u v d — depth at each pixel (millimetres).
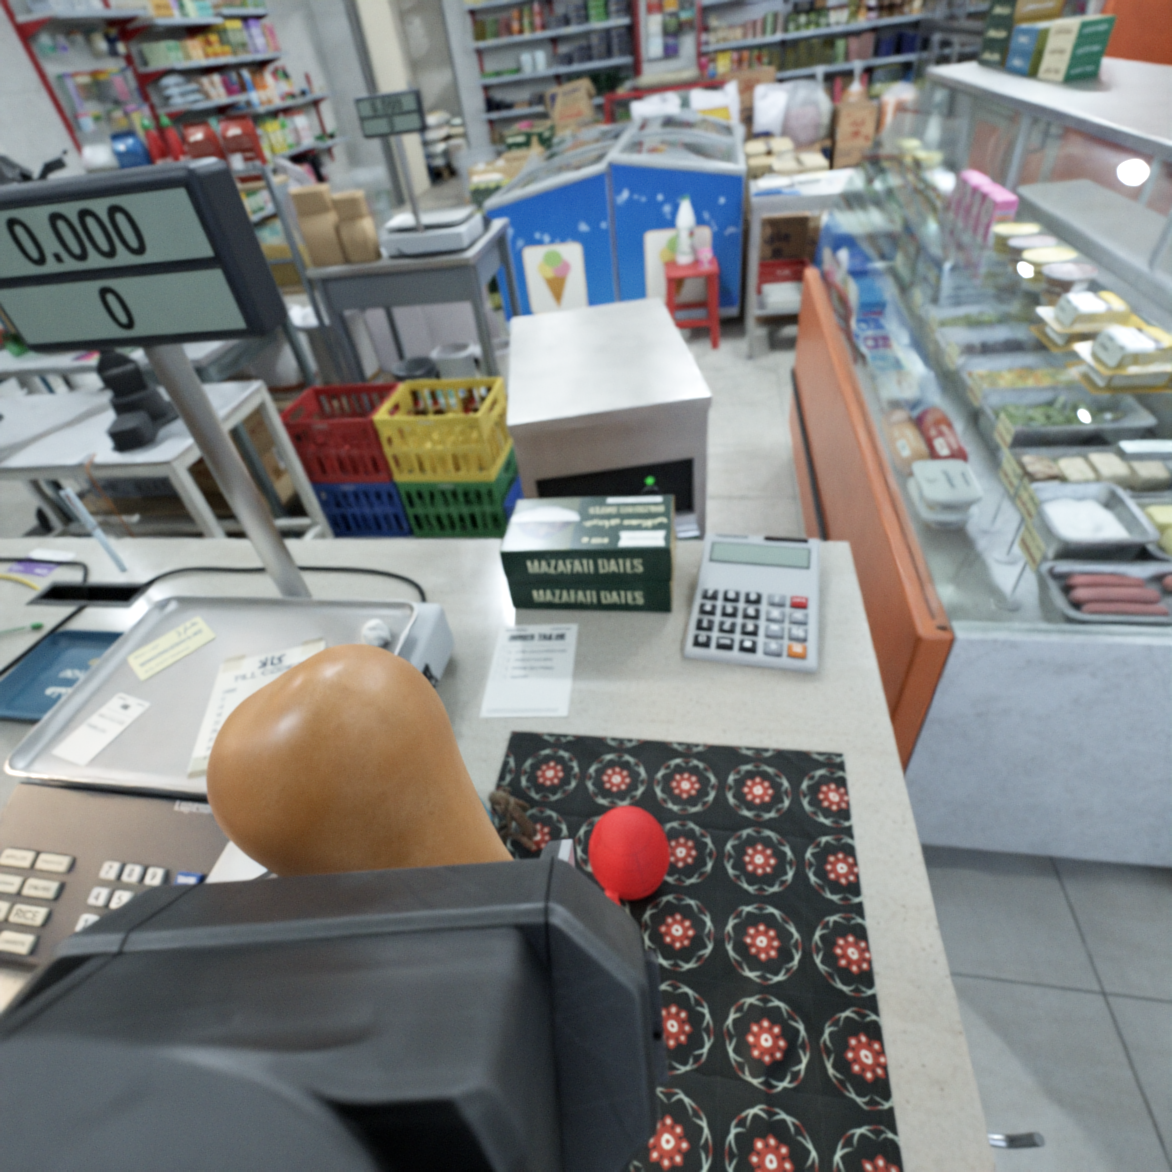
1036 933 1237
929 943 447
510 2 6693
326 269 2370
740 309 3958
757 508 2383
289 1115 57
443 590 805
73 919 492
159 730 565
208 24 5295
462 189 8630
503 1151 73
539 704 647
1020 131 1860
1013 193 1286
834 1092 391
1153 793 1072
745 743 585
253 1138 53
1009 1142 436
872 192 2799
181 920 119
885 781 541
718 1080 403
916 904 466
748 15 6459
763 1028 420
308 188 2301
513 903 115
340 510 2486
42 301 480
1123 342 799
